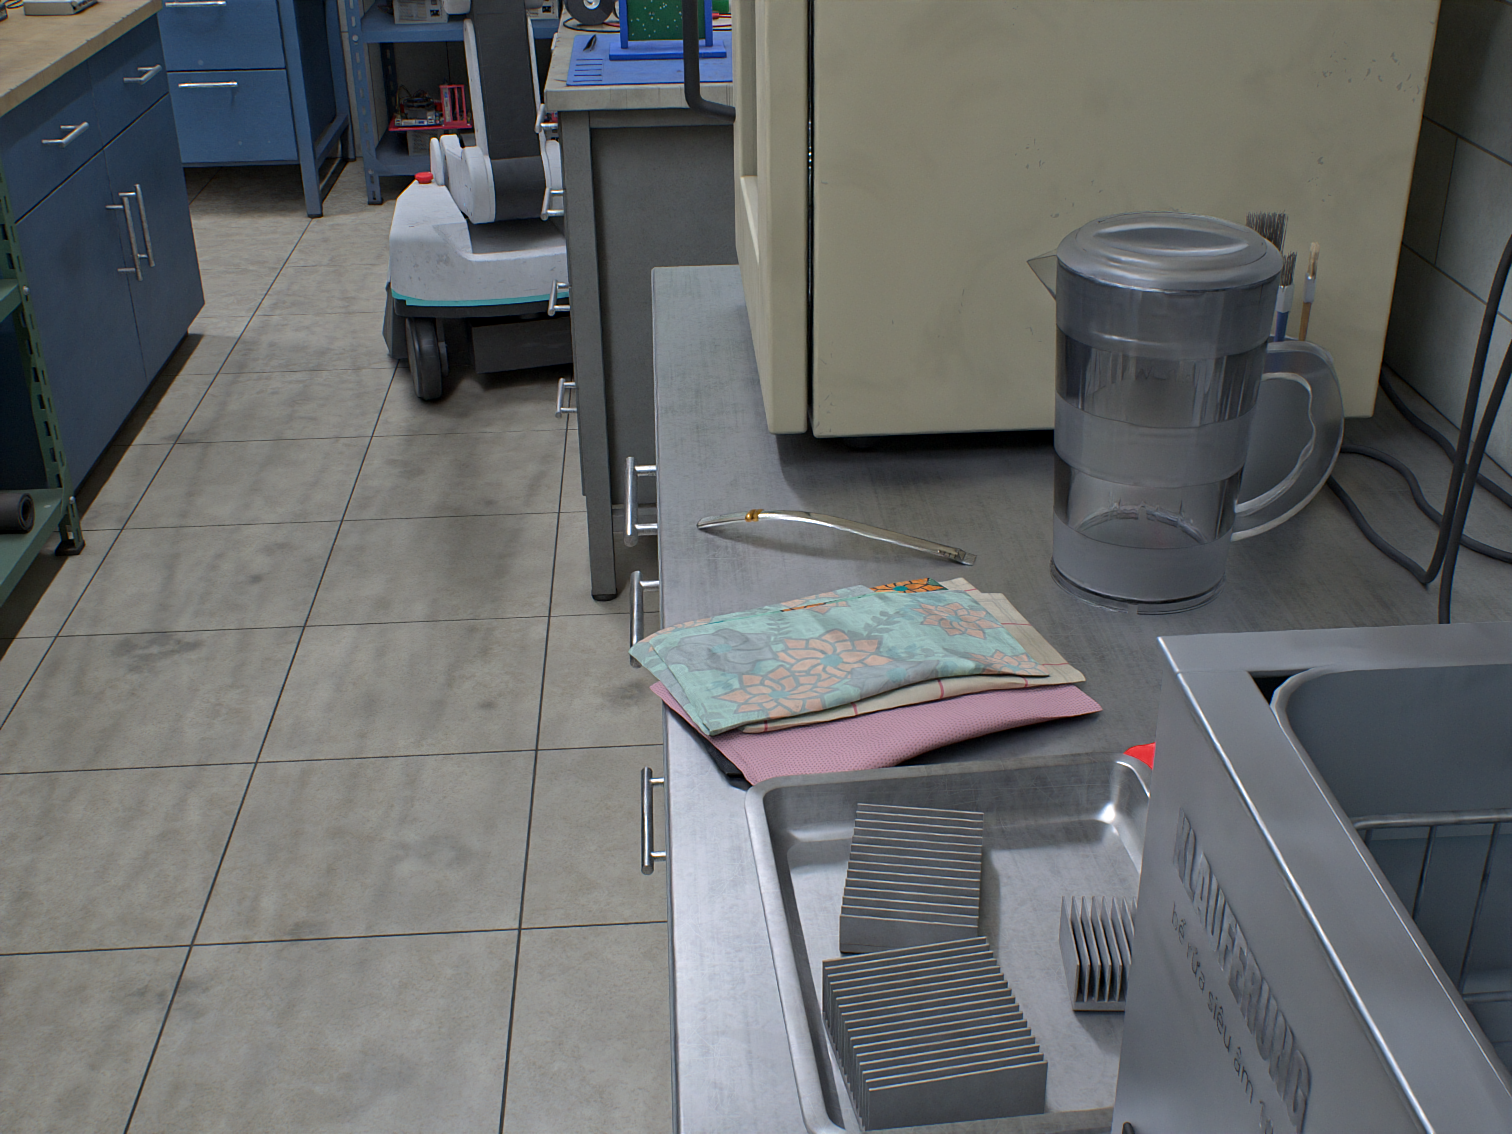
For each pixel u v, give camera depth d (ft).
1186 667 1.497
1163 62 3.654
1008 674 3.101
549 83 8.161
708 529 3.736
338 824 7.559
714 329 4.901
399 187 17.283
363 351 12.989
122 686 8.637
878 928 2.434
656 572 9.677
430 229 11.488
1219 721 1.419
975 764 2.735
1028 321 3.904
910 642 3.168
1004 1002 2.221
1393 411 4.287
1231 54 3.655
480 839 7.447
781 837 2.702
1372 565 3.544
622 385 8.957
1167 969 1.576
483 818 7.585
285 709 8.421
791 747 2.910
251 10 15.381
